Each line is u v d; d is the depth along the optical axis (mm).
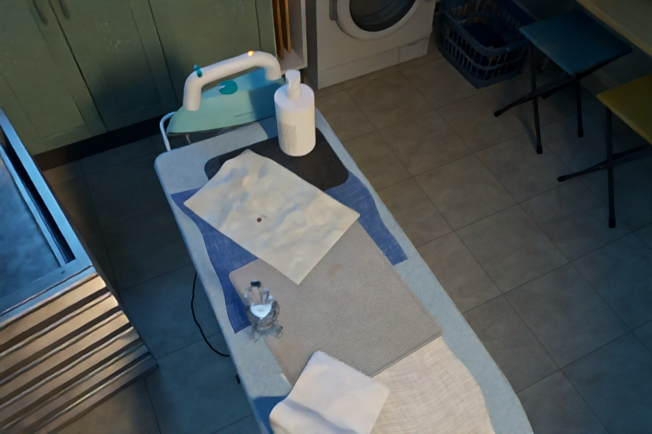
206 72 1122
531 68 2184
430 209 2165
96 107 2126
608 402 1709
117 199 2203
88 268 1305
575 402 1710
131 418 1688
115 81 2075
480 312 1896
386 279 963
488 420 820
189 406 1709
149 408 1706
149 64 2077
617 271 1991
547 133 2413
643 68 2285
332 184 1093
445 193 2213
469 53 2507
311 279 964
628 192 2211
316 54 2418
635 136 2399
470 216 2143
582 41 2068
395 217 2142
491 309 1903
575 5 2487
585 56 2014
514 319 1880
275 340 896
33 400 1478
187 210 1060
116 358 1589
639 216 2139
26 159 1508
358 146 2372
